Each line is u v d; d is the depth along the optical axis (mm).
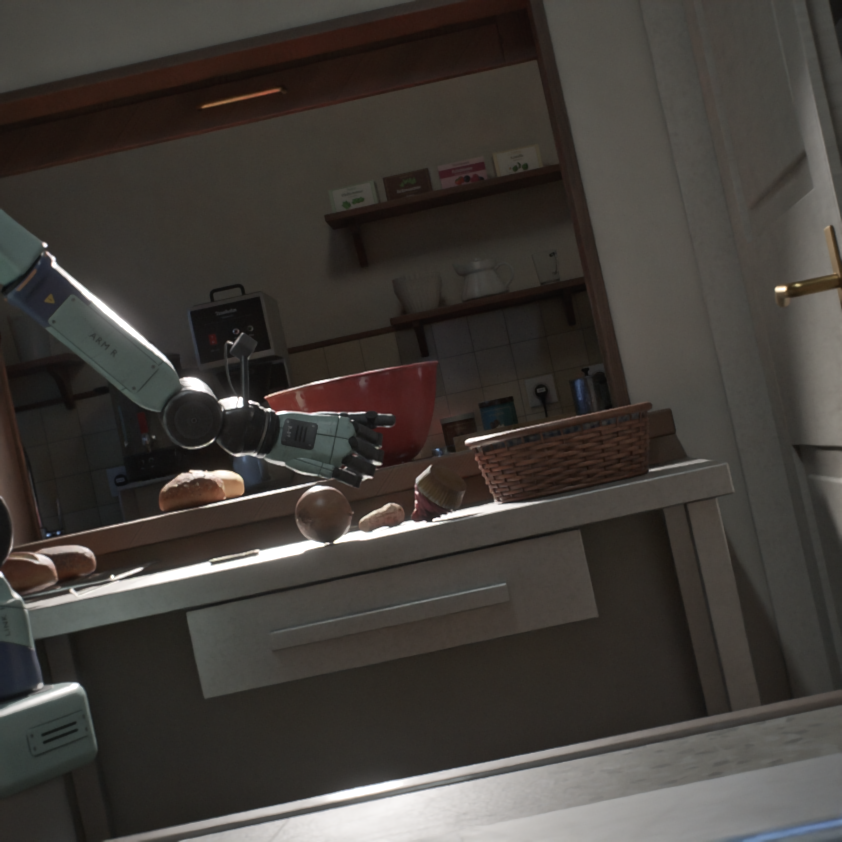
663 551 3073
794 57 2184
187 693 3105
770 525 3049
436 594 2498
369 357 5908
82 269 5960
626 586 3075
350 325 5920
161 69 3112
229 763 3100
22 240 2271
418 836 252
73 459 5946
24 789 2077
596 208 3084
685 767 260
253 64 3218
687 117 3063
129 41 3122
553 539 2492
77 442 5946
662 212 3079
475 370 5893
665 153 3080
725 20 2681
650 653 3072
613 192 3083
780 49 2298
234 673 2509
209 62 3135
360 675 3092
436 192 5687
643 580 3073
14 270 2269
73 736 2154
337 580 2505
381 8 3092
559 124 3076
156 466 5643
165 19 3120
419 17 3133
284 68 3265
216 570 2501
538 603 2492
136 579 2805
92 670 3112
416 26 3194
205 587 2500
